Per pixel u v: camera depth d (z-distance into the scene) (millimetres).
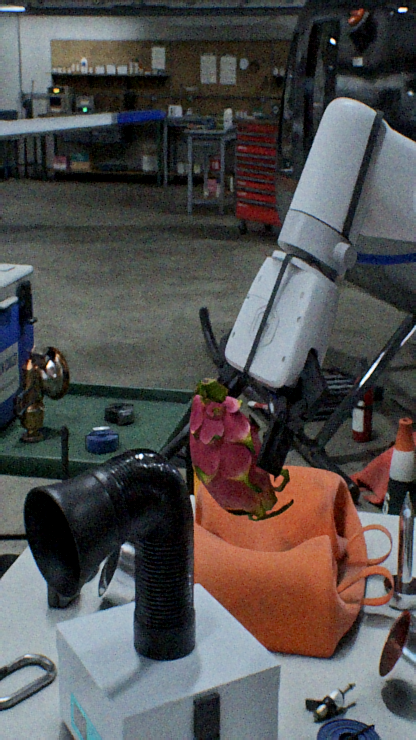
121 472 1085
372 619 1501
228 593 1419
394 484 4190
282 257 988
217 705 1113
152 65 17445
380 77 5051
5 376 2653
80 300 8627
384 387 6312
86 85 17760
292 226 990
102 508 1049
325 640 1395
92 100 17503
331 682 1346
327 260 979
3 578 1613
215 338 6950
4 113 17512
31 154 18241
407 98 4790
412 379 6479
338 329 7718
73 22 17618
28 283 2741
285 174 6512
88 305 8448
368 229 1071
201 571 1433
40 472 2372
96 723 1137
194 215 13699
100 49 17585
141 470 1095
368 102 5196
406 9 4823
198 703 1099
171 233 12188
